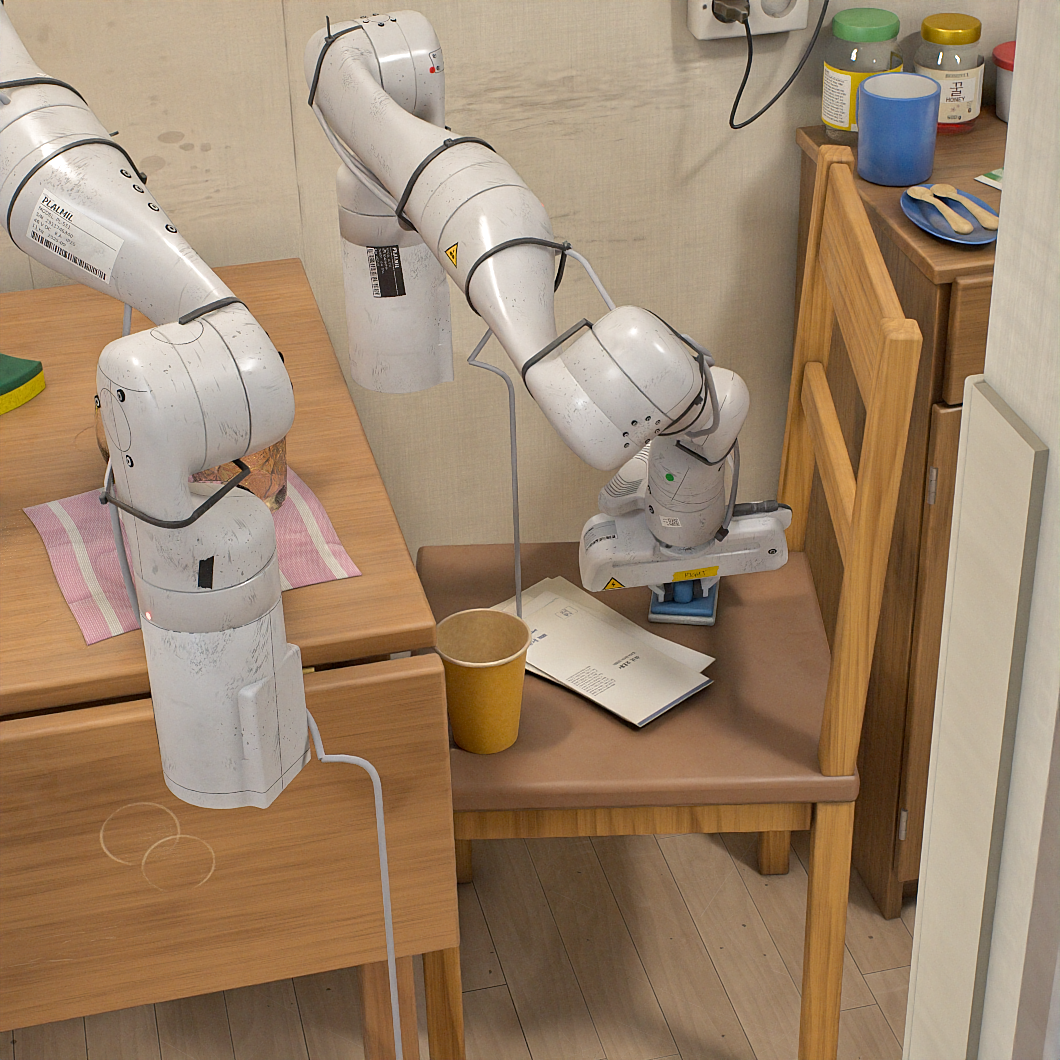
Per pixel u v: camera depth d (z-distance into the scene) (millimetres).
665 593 2091
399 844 1661
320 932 1687
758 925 2370
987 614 259
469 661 1952
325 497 1756
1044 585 246
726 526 1984
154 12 2043
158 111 2094
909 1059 312
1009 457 246
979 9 2250
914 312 2029
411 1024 1859
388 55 1753
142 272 1339
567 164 2228
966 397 256
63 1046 2238
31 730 1531
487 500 2415
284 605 1619
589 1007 2267
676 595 2095
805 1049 2067
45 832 1574
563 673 2013
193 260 1323
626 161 2242
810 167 2253
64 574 1662
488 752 1928
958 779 276
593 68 2180
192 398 1253
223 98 2103
